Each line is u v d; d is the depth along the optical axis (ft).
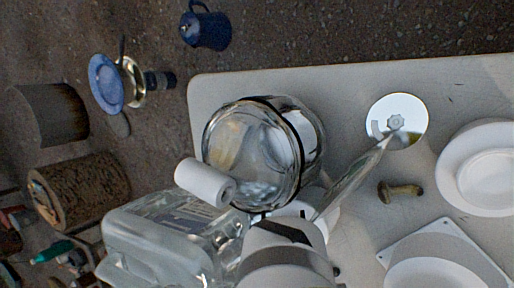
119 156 7.212
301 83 1.427
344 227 1.606
